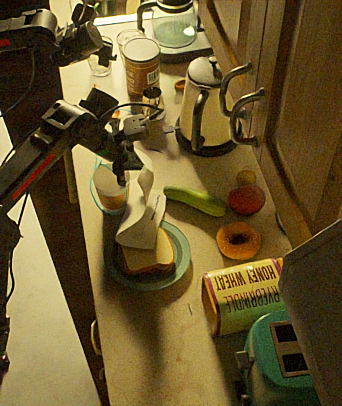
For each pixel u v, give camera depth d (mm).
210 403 1198
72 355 1332
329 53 630
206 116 1510
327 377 477
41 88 3128
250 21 875
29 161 1083
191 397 1205
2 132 1752
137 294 1348
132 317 1313
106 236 1444
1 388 1287
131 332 1292
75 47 1347
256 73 888
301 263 520
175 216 1480
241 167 1576
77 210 2642
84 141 1209
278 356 1055
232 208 1460
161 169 1573
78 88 1766
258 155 950
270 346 1067
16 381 1297
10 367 1316
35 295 1424
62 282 2421
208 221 1470
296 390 1023
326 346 478
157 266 1359
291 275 525
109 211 1470
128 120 1238
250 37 888
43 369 1313
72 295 2385
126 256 1366
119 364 1248
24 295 1424
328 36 625
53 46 1298
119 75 1801
